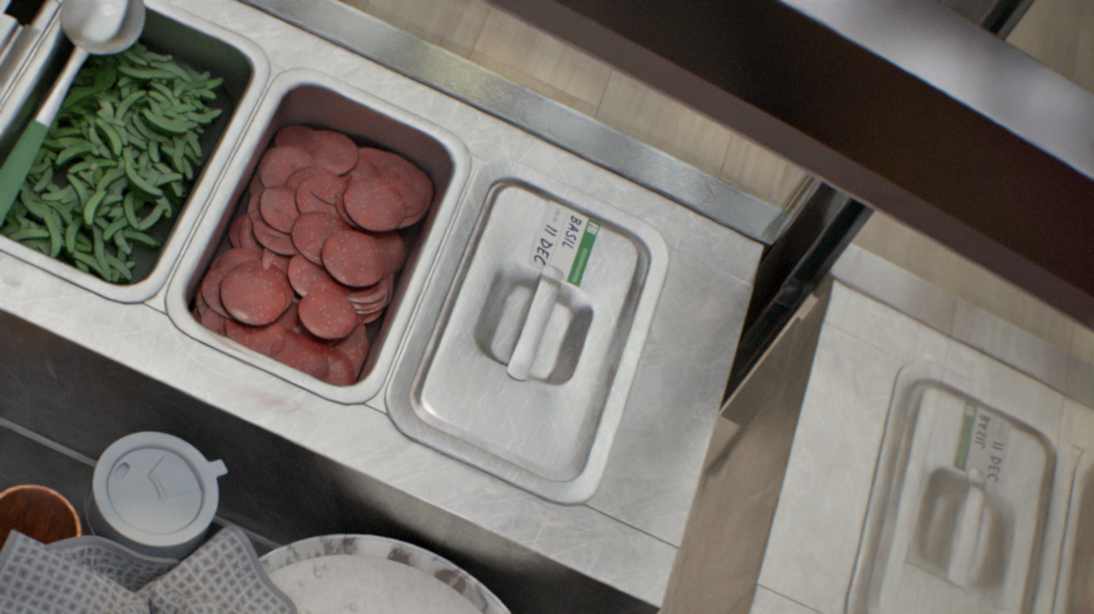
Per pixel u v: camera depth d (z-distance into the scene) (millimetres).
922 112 412
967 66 412
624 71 433
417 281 1481
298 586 1408
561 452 1443
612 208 1564
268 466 1426
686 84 430
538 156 1573
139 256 1473
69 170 1482
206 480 1379
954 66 410
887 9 412
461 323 1472
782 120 427
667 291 1545
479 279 1496
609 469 1452
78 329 1387
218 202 1466
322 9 1580
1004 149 412
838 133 425
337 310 1482
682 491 1461
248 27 1556
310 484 1427
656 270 1546
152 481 1371
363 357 1480
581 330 1507
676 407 1495
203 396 1389
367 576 1425
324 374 1461
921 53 409
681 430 1486
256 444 1409
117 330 1395
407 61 1578
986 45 417
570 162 1579
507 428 1440
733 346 1537
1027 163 413
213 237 1457
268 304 1468
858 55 406
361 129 1566
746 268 1578
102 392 1419
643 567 1421
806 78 416
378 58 1572
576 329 1512
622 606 1423
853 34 404
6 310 1380
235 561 1376
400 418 1420
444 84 1577
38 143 1436
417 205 1552
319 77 1547
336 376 1465
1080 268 431
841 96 416
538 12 428
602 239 1546
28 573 1306
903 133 418
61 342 1387
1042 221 424
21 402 1463
